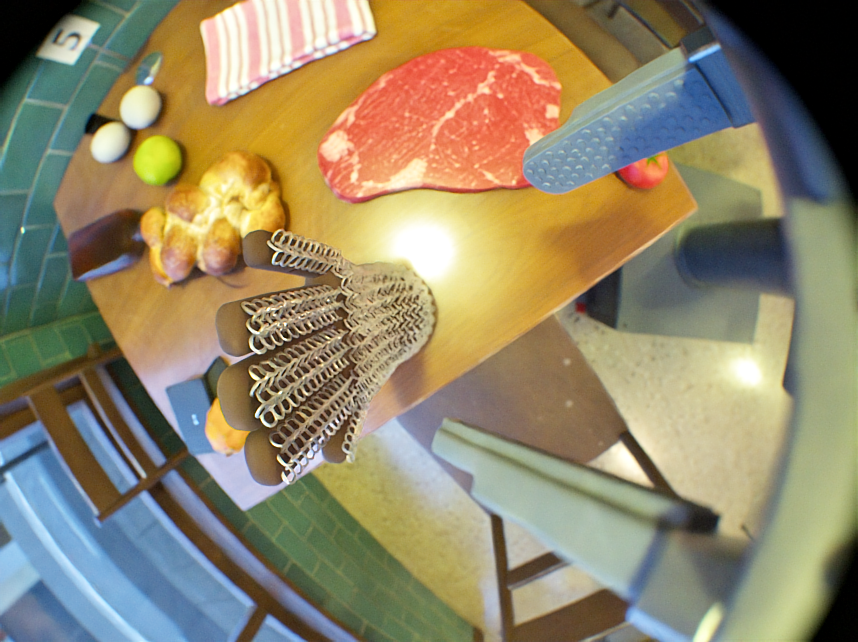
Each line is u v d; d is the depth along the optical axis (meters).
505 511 0.059
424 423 0.726
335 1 0.237
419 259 0.344
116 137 0.312
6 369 0.525
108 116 0.343
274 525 1.089
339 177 0.313
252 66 0.281
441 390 0.694
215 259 0.326
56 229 0.491
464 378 0.676
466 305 0.350
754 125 0.561
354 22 0.240
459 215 0.321
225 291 0.402
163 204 0.379
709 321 0.646
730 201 0.527
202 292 0.410
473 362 0.368
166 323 0.440
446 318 0.359
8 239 0.373
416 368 0.384
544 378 0.642
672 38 0.316
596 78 0.233
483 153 0.280
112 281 0.442
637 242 0.287
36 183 0.350
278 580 0.901
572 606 0.438
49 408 0.541
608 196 0.279
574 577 1.351
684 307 0.656
